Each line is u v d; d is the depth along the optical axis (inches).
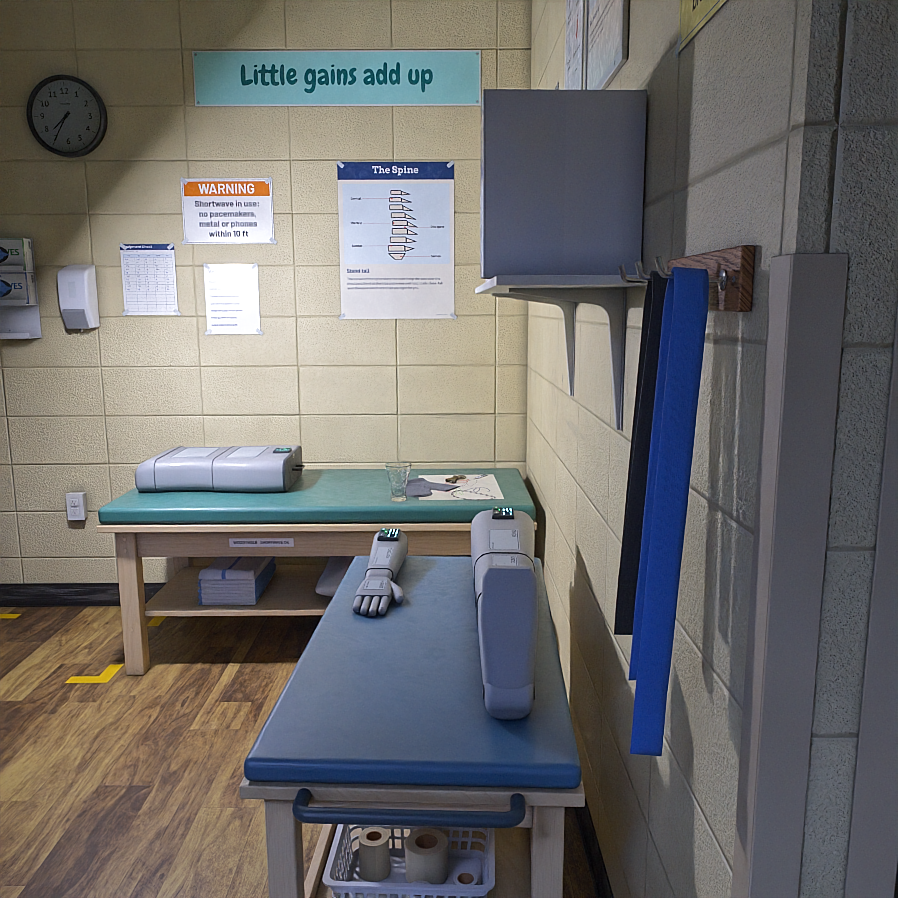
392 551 82.06
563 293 59.44
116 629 129.61
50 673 114.15
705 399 41.20
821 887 35.19
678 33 45.23
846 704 33.70
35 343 132.20
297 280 130.68
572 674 86.19
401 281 130.69
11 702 105.83
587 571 76.53
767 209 33.10
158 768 90.57
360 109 126.19
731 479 37.48
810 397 31.29
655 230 50.91
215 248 129.73
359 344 132.52
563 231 53.69
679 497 37.26
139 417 134.41
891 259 30.55
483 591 53.14
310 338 132.31
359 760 48.73
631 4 57.17
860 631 33.14
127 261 129.90
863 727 33.71
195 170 127.64
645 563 39.47
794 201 30.53
